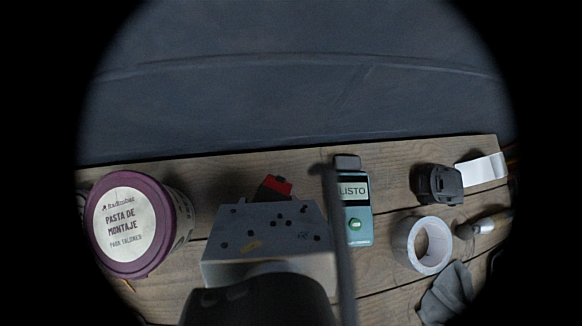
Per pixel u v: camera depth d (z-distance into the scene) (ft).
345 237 0.182
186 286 0.978
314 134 1.207
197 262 1.016
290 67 0.577
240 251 0.509
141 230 0.695
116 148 0.964
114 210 0.693
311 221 0.647
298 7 0.384
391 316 1.088
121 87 0.522
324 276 0.543
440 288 1.151
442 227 1.100
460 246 1.258
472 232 1.162
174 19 0.359
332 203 0.197
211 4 0.346
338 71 0.623
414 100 0.888
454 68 0.650
